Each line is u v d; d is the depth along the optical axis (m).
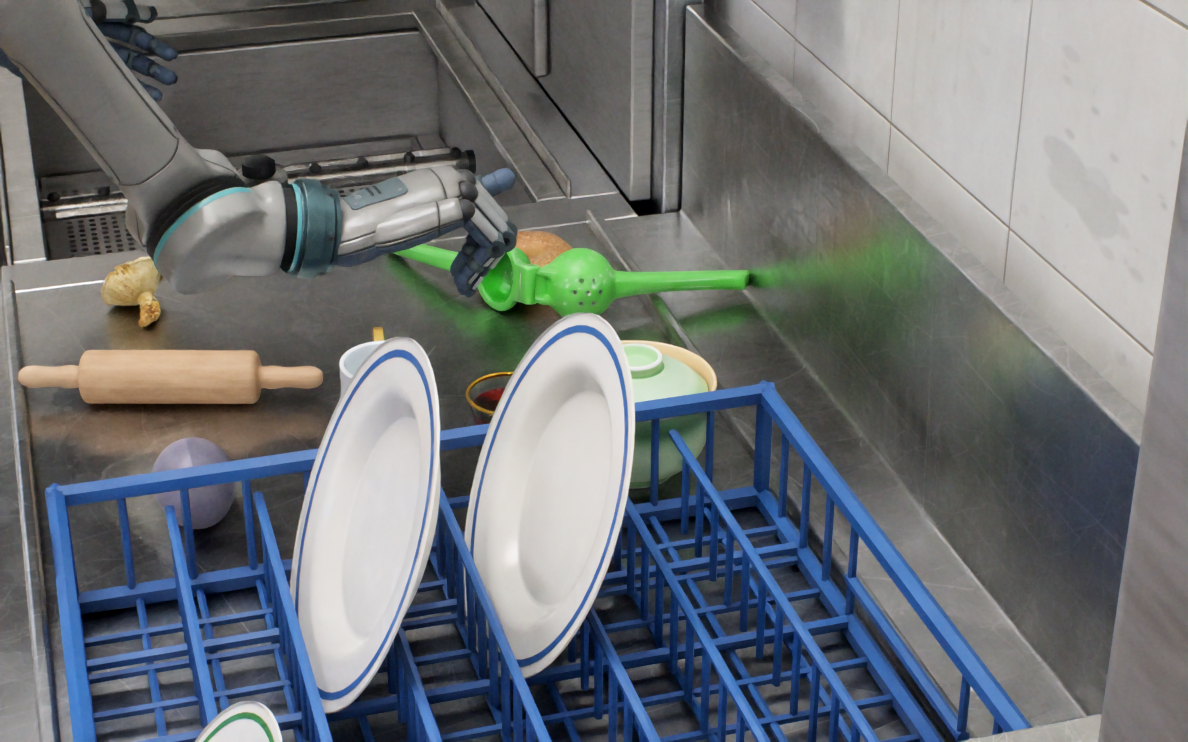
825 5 1.667
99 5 1.841
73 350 1.702
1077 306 1.324
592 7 2.007
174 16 2.454
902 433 1.500
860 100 1.624
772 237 1.714
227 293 1.795
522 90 2.235
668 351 1.546
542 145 2.050
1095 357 1.310
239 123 2.466
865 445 1.563
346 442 1.316
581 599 1.198
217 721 1.085
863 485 1.513
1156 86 1.196
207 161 1.314
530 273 1.717
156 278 1.752
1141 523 0.170
